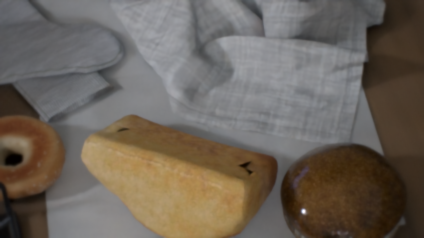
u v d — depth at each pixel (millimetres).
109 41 1198
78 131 1134
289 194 1031
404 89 1162
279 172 1097
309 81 1165
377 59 1188
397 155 1109
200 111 1145
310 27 1175
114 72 1182
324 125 1131
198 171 1013
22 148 1092
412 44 1201
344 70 1154
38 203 1081
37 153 1080
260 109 1143
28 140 1091
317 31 1183
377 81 1169
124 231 1058
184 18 1178
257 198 1031
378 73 1176
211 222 1016
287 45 1151
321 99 1152
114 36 1204
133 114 1146
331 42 1192
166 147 1042
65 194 1086
